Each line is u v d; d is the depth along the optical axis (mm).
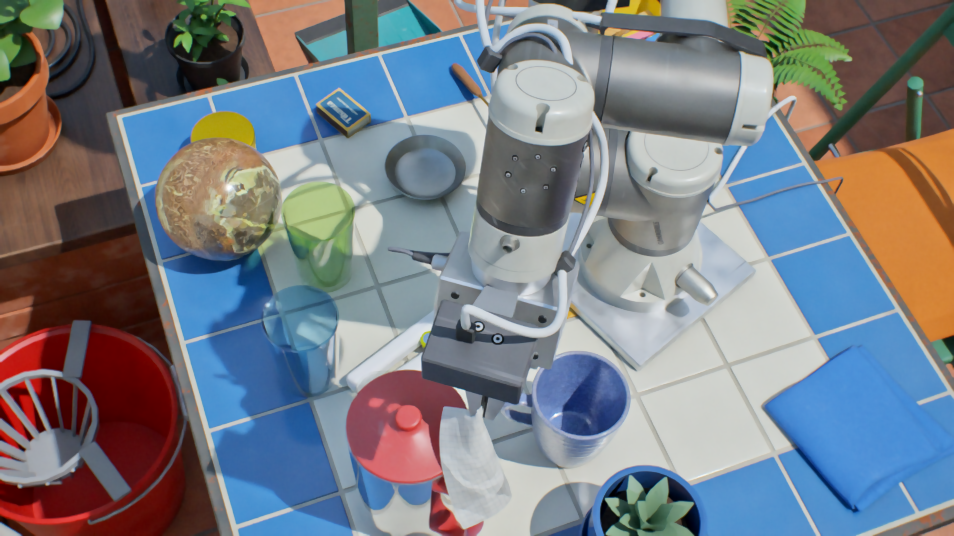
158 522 1747
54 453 1679
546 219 740
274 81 1367
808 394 1173
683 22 802
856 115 1669
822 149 1724
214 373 1166
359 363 1180
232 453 1122
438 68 1391
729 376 1194
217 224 1140
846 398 1181
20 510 1741
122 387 1805
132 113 1333
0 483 1698
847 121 1681
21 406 1741
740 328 1225
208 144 1161
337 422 1145
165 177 1154
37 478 1547
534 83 704
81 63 1725
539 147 699
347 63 1387
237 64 1959
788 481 1139
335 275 1233
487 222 754
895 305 1251
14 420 1740
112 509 1567
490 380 732
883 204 1554
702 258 1252
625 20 801
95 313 1842
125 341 1682
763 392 1187
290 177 1296
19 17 1441
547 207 733
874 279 1266
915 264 1507
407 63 1392
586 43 775
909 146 1627
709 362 1202
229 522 1091
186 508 1830
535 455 1138
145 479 1563
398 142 1303
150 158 1300
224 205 1136
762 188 1322
